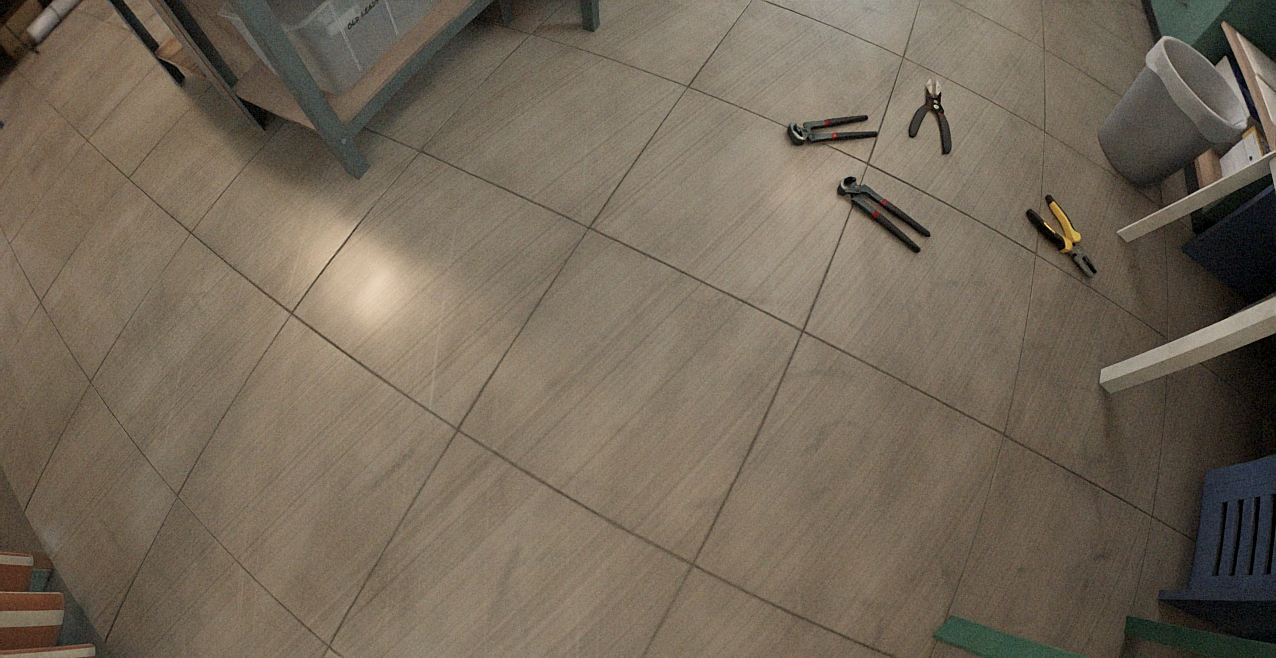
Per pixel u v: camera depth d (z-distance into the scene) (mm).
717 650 633
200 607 629
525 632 645
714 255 869
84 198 972
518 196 920
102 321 830
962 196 923
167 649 594
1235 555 546
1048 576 644
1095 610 612
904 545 681
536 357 802
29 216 965
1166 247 888
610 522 707
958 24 1155
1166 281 851
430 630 641
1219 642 395
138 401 763
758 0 1155
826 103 1012
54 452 713
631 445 748
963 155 966
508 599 663
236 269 873
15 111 1187
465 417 766
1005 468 718
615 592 668
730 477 728
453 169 947
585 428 758
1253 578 446
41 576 587
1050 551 659
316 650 619
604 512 711
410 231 894
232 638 614
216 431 747
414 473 731
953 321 820
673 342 810
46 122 1127
